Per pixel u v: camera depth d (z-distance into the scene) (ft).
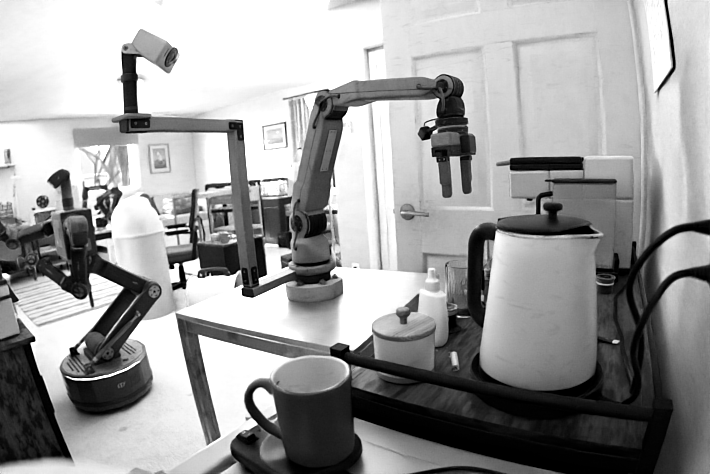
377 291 3.892
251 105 21.568
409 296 3.678
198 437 5.446
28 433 3.161
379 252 10.319
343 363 1.346
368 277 4.397
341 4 9.371
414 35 4.665
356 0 9.144
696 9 1.041
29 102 13.343
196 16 8.966
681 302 1.589
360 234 10.408
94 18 7.663
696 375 1.138
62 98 14.133
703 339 1.126
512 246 1.437
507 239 1.461
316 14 9.942
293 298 3.737
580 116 3.826
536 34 3.876
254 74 16.004
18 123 15.935
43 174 17.395
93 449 4.920
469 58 4.381
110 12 7.591
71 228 5.269
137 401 6.376
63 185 5.753
